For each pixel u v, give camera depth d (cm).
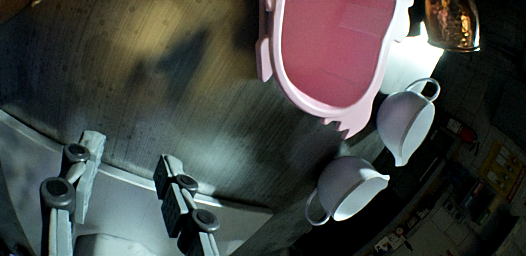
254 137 20.7
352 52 14.5
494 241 51.4
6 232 12.4
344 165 23.5
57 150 12.2
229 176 22.4
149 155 17.6
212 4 12.8
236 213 24.3
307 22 15.0
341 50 15.3
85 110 13.0
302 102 12.6
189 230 6.6
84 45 10.5
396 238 102.4
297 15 14.4
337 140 25.7
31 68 8.7
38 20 7.3
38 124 11.2
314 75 16.6
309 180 28.3
